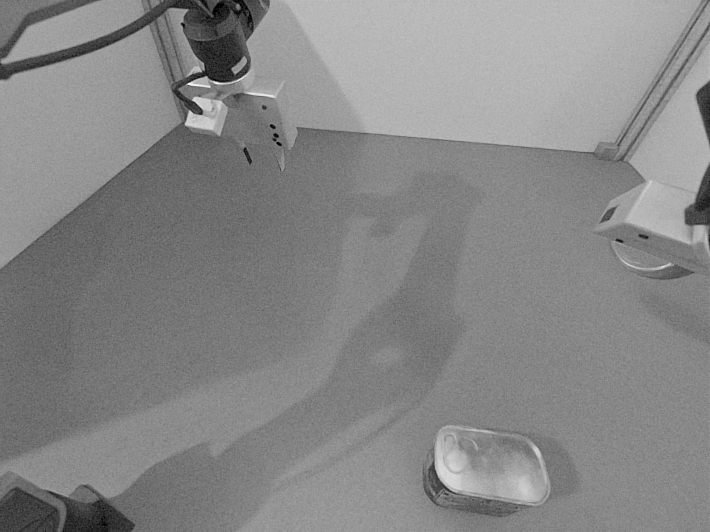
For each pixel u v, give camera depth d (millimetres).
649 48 766
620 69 801
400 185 794
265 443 389
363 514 344
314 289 557
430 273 591
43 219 631
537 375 459
